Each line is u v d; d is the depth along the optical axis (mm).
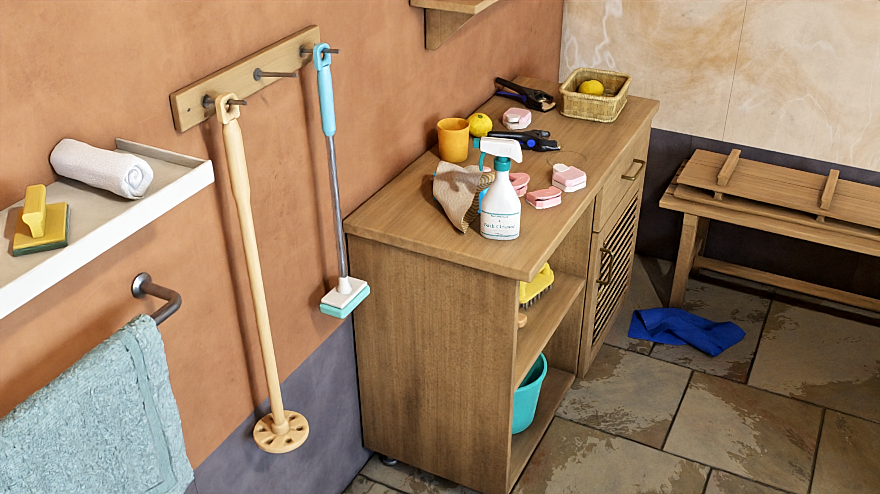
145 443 1239
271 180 1545
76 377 1096
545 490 2137
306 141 1616
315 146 1649
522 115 2196
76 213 1031
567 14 2769
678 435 2294
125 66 1167
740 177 2551
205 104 1306
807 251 2772
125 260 1259
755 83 2588
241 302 1553
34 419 1040
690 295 2854
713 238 2913
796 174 2567
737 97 2636
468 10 1777
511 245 1710
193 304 1429
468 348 1824
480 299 1739
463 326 1799
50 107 1070
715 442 2269
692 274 2948
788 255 2811
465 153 2027
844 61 2432
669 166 2861
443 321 1820
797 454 2227
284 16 1460
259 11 1397
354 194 1831
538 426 2207
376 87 1804
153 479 1278
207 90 1306
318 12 1548
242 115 1425
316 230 1727
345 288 1740
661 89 2742
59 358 1186
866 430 2296
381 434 2116
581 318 2276
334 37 1615
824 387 2450
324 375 1907
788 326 2701
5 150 1025
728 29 2547
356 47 1694
